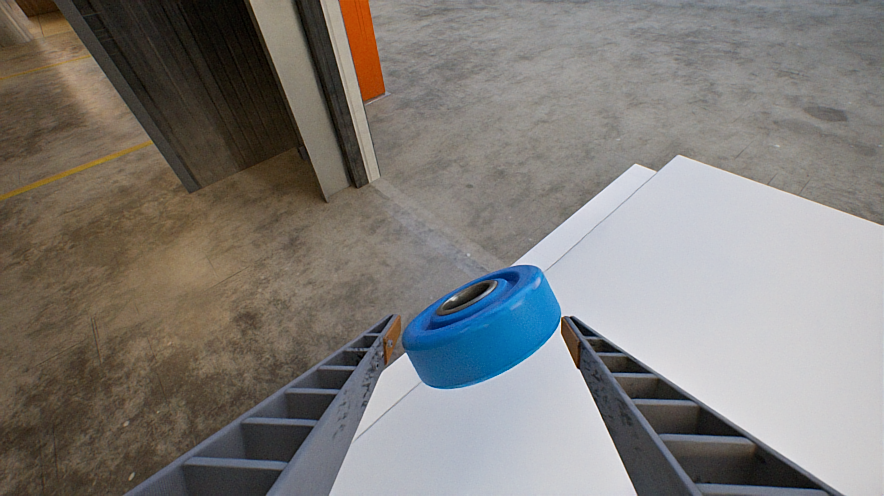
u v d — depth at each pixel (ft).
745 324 1.040
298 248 5.711
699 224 1.322
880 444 0.816
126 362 4.547
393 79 10.039
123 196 7.126
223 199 6.783
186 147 6.580
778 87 7.986
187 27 5.776
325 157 6.142
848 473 0.785
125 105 10.320
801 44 9.439
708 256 1.218
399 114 8.569
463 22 13.107
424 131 7.921
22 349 4.812
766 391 0.912
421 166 7.001
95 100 10.775
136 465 3.707
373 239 5.713
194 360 4.488
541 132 7.499
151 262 5.764
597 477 0.817
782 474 0.218
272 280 5.292
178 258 5.777
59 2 4.809
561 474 0.826
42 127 9.734
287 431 0.265
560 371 0.990
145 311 5.086
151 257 5.845
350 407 0.317
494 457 0.860
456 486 0.827
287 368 4.312
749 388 0.920
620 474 0.817
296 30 4.913
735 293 1.113
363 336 0.431
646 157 6.612
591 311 1.110
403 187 6.585
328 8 4.847
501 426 0.906
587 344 0.391
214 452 0.249
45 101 11.055
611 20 11.946
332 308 4.860
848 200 5.457
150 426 3.970
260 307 4.970
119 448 3.836
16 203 7.266
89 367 4.541
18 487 3.654
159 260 5.781
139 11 5.341
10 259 6.095
